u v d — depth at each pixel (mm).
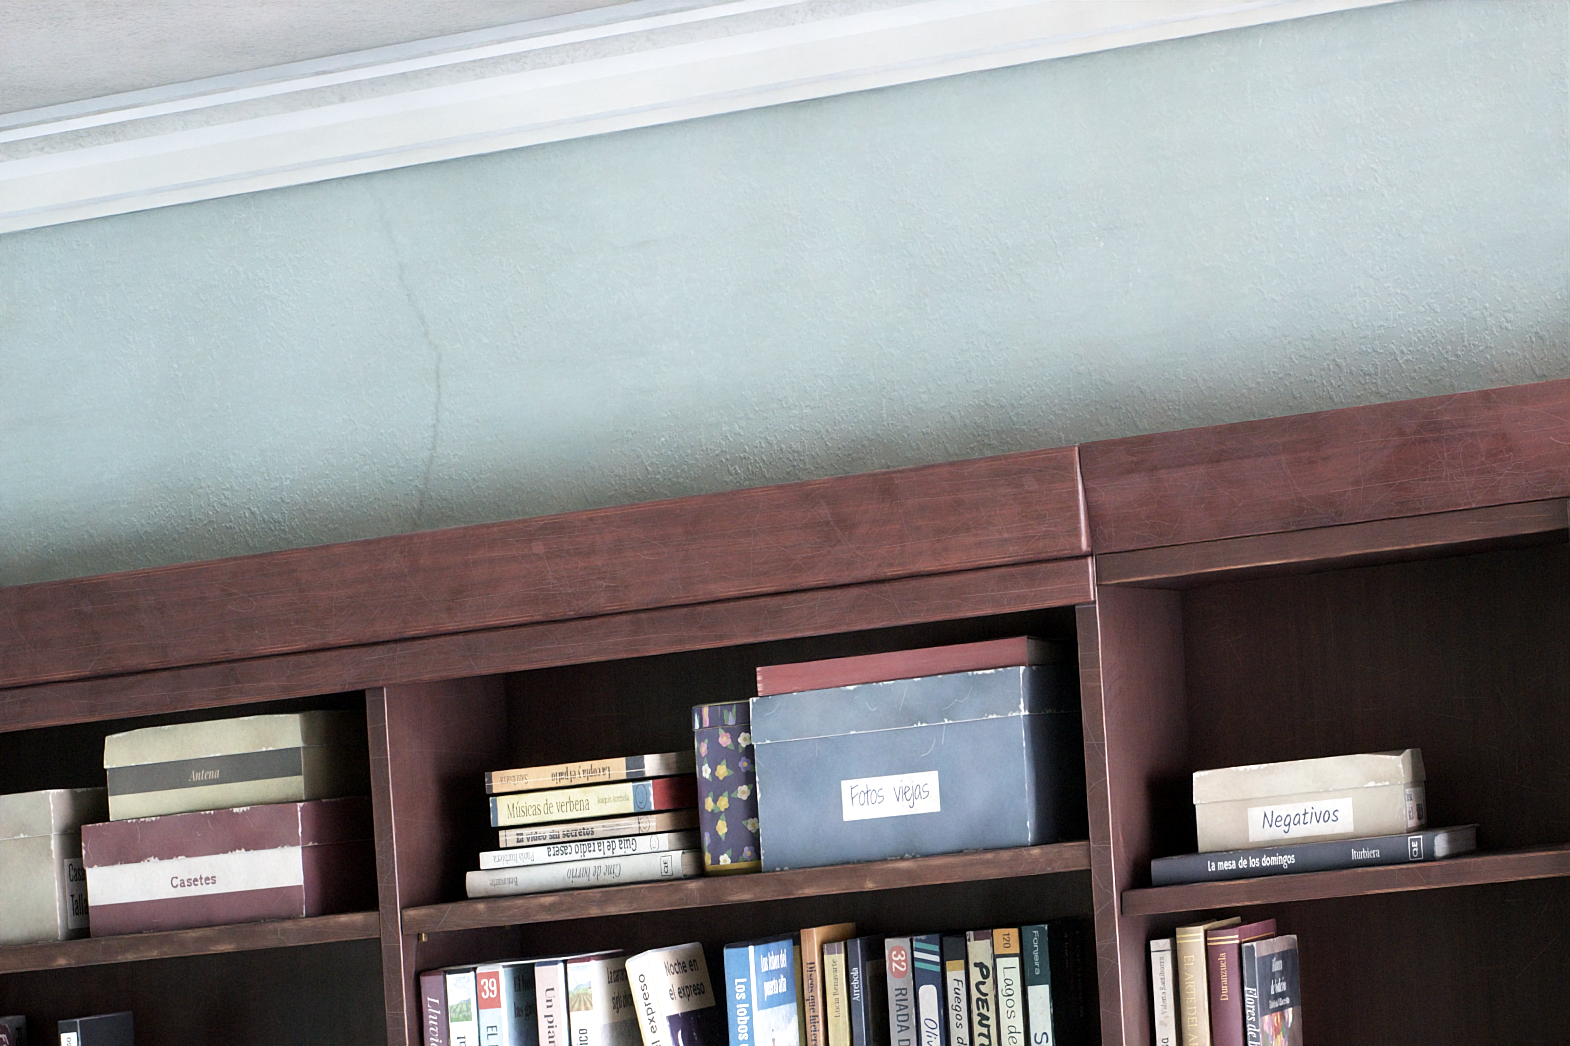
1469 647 3791
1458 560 3791
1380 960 3830
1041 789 3725
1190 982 3689
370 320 4177
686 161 4054
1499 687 3783
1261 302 3865
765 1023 3806
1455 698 3797
